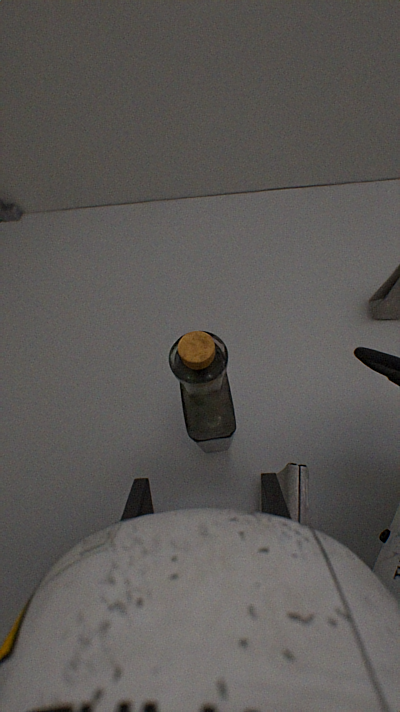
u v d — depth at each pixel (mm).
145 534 52
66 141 366
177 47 288
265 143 361
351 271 324
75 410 282
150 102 328
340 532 209
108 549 51
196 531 50
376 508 214
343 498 219
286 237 362
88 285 363
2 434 279
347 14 264
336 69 298
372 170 384
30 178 410
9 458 266
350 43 281
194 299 331
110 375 296
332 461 233
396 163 375
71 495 244
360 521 211
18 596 214
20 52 295
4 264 403
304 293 317
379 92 312
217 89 316
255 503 225
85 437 267
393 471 224
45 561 223
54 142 368
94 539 56
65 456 261
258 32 277
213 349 126
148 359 300
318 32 275
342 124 340
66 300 355
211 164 385
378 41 279
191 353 126
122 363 301
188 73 305
